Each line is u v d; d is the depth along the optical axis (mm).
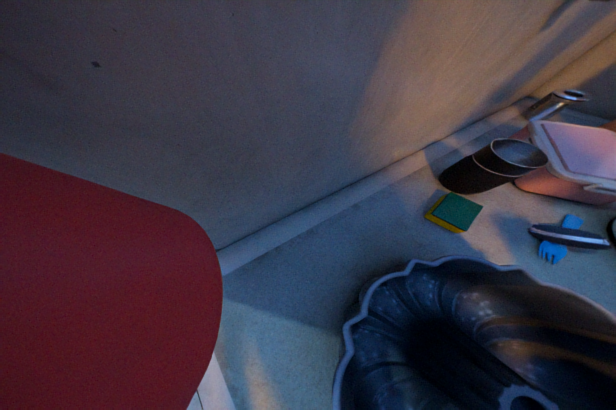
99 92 55
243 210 182
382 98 139
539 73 352
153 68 56
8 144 54
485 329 191
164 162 87
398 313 198
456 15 104
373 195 310
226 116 83
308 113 110
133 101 61
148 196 101
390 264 238
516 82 318
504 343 180
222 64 65
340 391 110
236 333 195
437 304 200
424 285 217
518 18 142
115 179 82
